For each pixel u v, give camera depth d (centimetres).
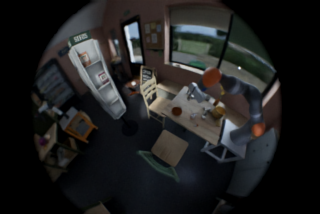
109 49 261.4
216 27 61.5
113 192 76.5
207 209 48.5
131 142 135.9
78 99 215.1
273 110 45.5
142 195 77.3
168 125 155.7
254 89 28.6
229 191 52.6
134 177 96.2
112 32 195.2
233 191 46.3
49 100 126.5
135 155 120.2
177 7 65.0
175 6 66.3
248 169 49.8
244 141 55.3
